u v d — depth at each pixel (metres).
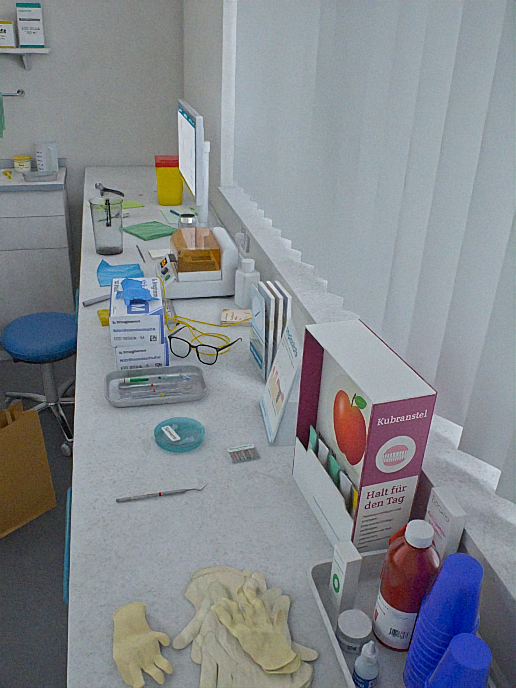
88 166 3.333
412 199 1.050
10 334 2.399
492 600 0.793
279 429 1.255
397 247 1.100
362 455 0.921
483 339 0.918
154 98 3.259
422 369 1.079
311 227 1.586
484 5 0.813
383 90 1.143
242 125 2.238
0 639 1.734
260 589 0.882
